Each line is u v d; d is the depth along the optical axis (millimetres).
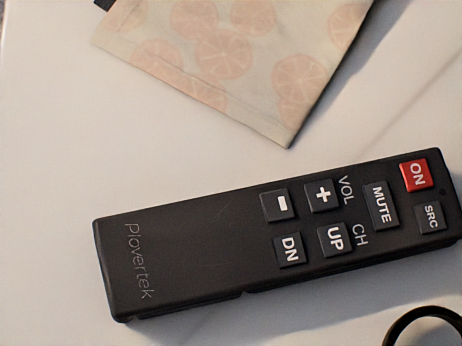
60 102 457
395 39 487
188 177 450
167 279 412
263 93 464
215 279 414
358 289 439
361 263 426
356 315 435
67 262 431
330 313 434
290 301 434
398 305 438
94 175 446
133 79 465
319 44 476
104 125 456
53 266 430
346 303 437
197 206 425
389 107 473
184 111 462
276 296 435
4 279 425
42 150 448
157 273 413
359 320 434
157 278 412
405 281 443
